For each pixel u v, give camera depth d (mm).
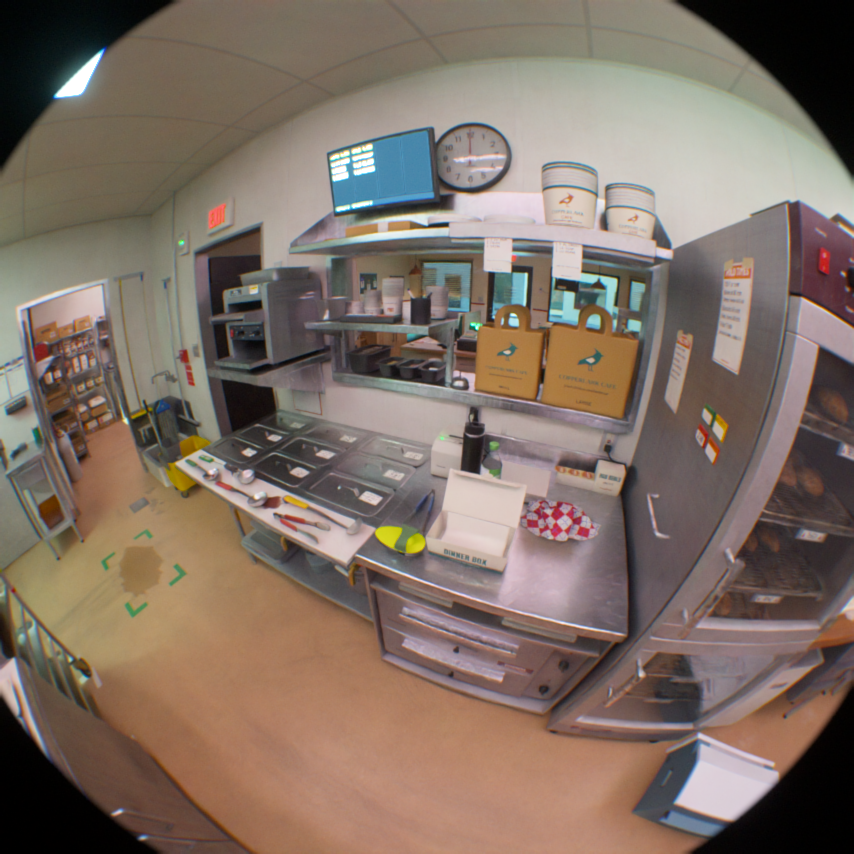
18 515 1165
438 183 980
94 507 2022
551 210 789
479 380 1346
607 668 647
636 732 677
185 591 1531
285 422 1749
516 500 886
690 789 302
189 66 402
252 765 719
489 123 858
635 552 811
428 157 910
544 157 852
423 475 1301
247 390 2748
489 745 922
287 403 1926
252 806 524
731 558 345
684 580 463
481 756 875
